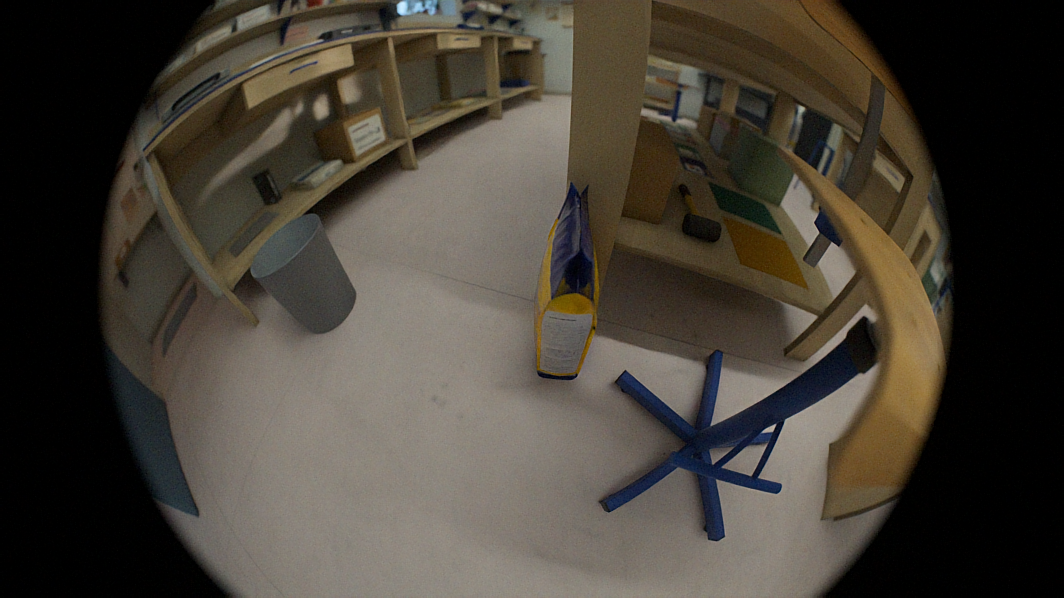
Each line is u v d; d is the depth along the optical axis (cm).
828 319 39.9
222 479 27.1
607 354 64.0
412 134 131.7
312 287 57.0
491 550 34.8
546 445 50.3
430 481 44.5
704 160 102.4
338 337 68.0
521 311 73.5
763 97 173.9
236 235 80.0
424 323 71.4
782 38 11.2
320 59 54.2
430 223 103.3
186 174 39.2
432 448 49.5
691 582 23.0
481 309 74.3
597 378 60.0
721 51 38.6
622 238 59.3
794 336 61.1
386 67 92.2
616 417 53.4
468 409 55.8
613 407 55.0
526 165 137.7
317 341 66.7
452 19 166.4
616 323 69.9
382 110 160.2
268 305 76.7
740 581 17.4
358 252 93.9
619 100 33.9
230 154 64.2
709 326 67.4
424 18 138.6
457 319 72.2
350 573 24.8
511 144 163.7
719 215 68.2
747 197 79.5
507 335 68.6
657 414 50.0
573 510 40.5
